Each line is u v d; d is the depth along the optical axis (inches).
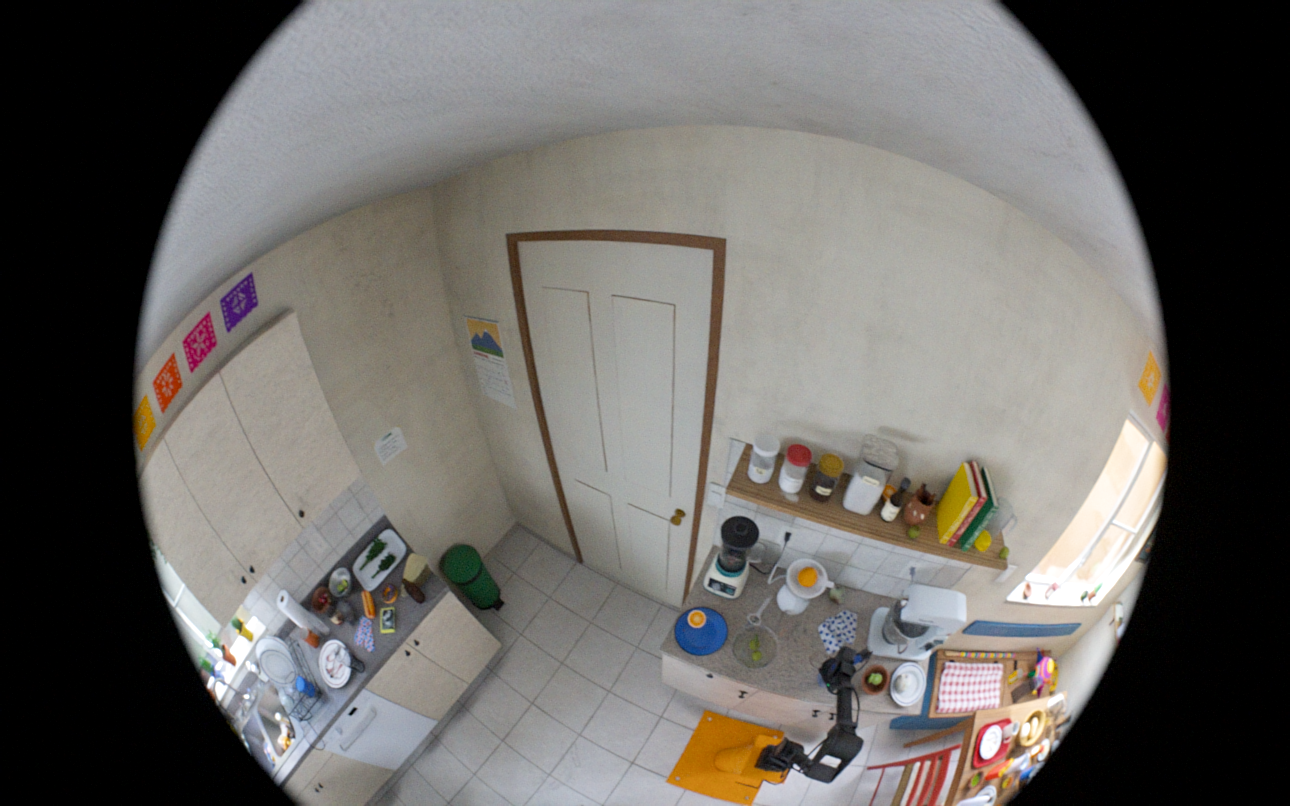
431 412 66.39
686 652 43.49
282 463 26.97
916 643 35.65
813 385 36.89
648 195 34.69
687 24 6.82
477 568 72.34
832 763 40.99
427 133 15.23
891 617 36.62
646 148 31.62
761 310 35.75
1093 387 13.06
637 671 68.35
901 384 31.08
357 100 5.70
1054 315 15.61
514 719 54.71
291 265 28.65
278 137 3.56
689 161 30.58
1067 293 13.18
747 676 39.40
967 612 37.46
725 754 42.43
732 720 56.04
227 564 13.84
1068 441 17.99
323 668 26.81
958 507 26.91
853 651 32.17
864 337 31.20
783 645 42.74
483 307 57.96
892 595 45.06
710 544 60.22
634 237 38.02
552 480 75.60
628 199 35.96
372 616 39.73
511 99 13.94
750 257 33.34
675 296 40.75
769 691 37.20
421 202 49.04
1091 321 11.17
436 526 72.22
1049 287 14.97
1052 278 14.24
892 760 35.03
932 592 33.38
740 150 27.64
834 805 30.38
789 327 35.10
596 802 39.02
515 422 71.21
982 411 26.15
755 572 54.18
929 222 21.70
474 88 10.39
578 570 92.02
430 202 50.89
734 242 33.31
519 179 40.61
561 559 94.74
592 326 49.13
